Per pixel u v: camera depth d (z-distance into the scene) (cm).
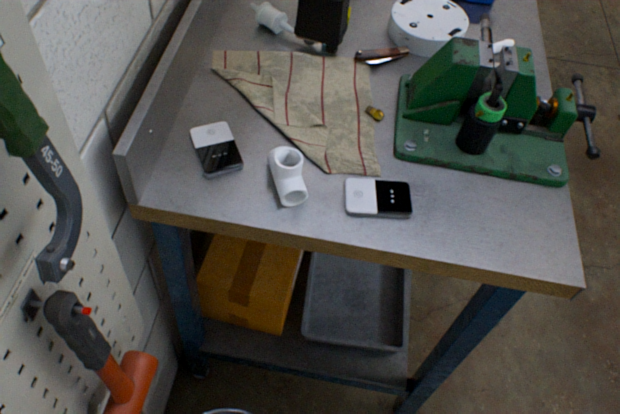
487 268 76.1
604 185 204.1
